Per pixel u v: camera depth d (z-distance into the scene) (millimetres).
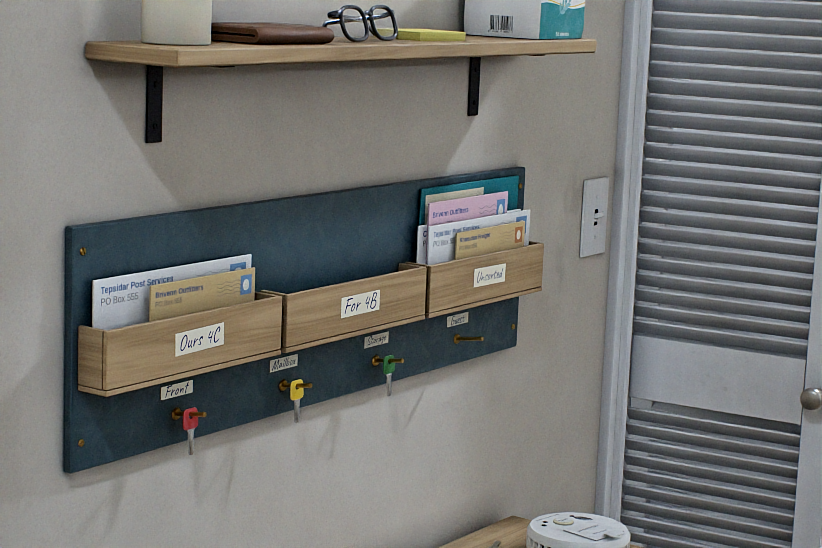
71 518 1810
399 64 2175
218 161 1924
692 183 2706
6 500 1733
